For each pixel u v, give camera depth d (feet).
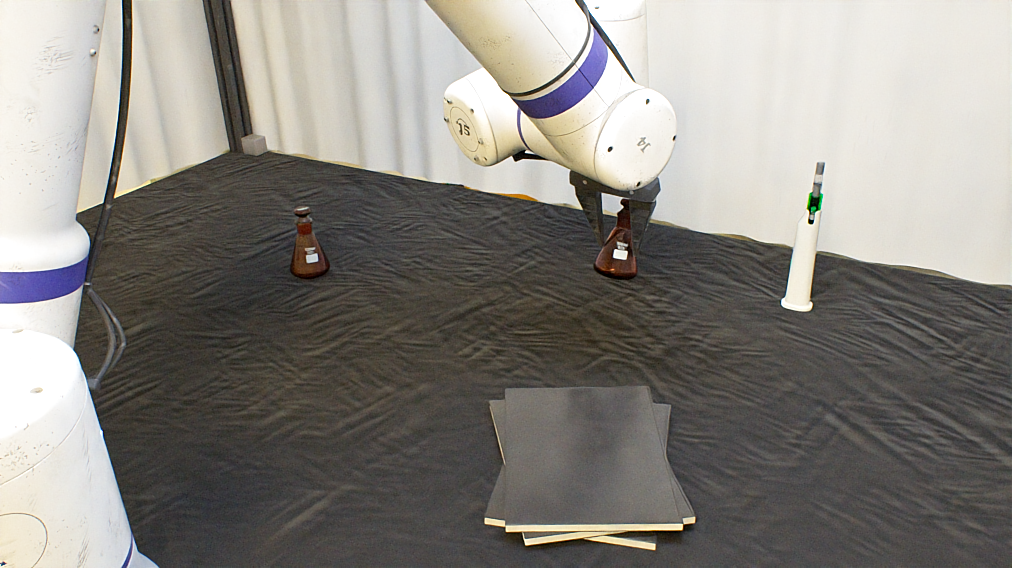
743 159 4.573
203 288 4.389
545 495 2.810
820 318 3.935
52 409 1.869
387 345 3.842
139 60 5.538
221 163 6.089
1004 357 3.607
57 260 2.286
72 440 1.937
